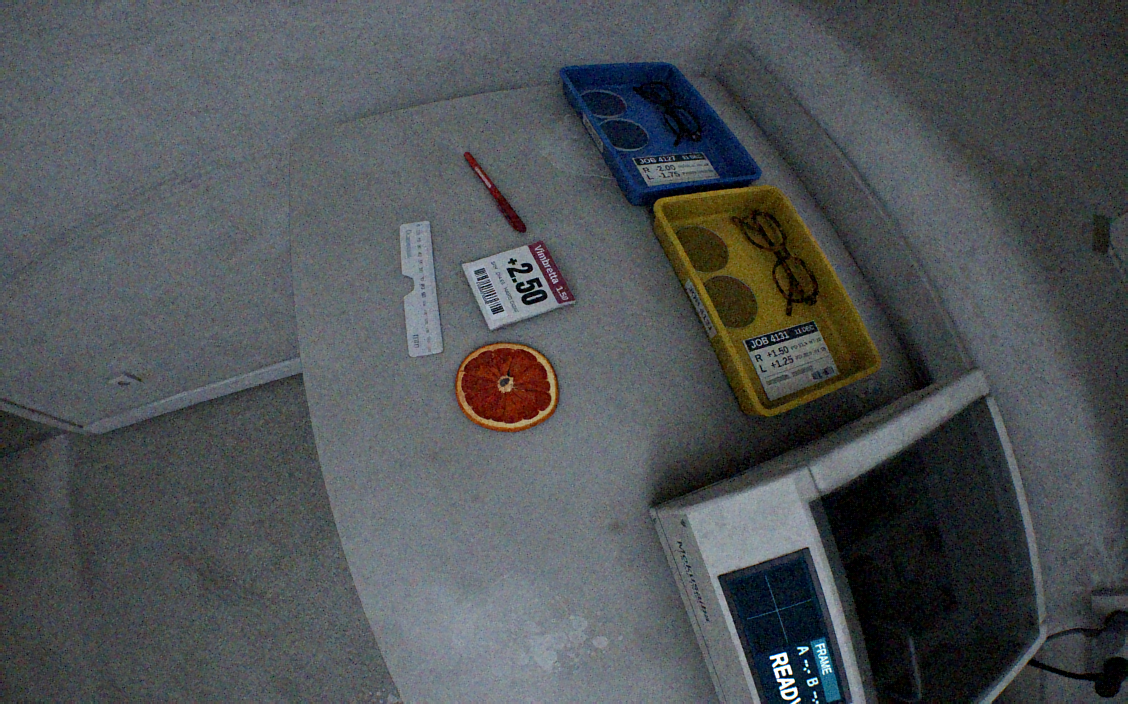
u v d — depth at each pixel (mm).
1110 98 133
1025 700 245
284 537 1104
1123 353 194
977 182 307
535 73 587
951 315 392
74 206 422
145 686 817
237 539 1079
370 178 475
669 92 569
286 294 907
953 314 389
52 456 1040
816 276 456
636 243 471
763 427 410
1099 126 156
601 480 381
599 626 335
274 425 1216
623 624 337
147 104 366
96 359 780
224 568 1039
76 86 274
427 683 303
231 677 909
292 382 1269
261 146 530
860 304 476
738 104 589
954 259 368
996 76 232
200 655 915
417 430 382
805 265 447
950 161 329
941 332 397
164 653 887
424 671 307
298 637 1000
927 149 350
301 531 1118
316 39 410
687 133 514
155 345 855
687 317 444
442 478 370
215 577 1024
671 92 537
